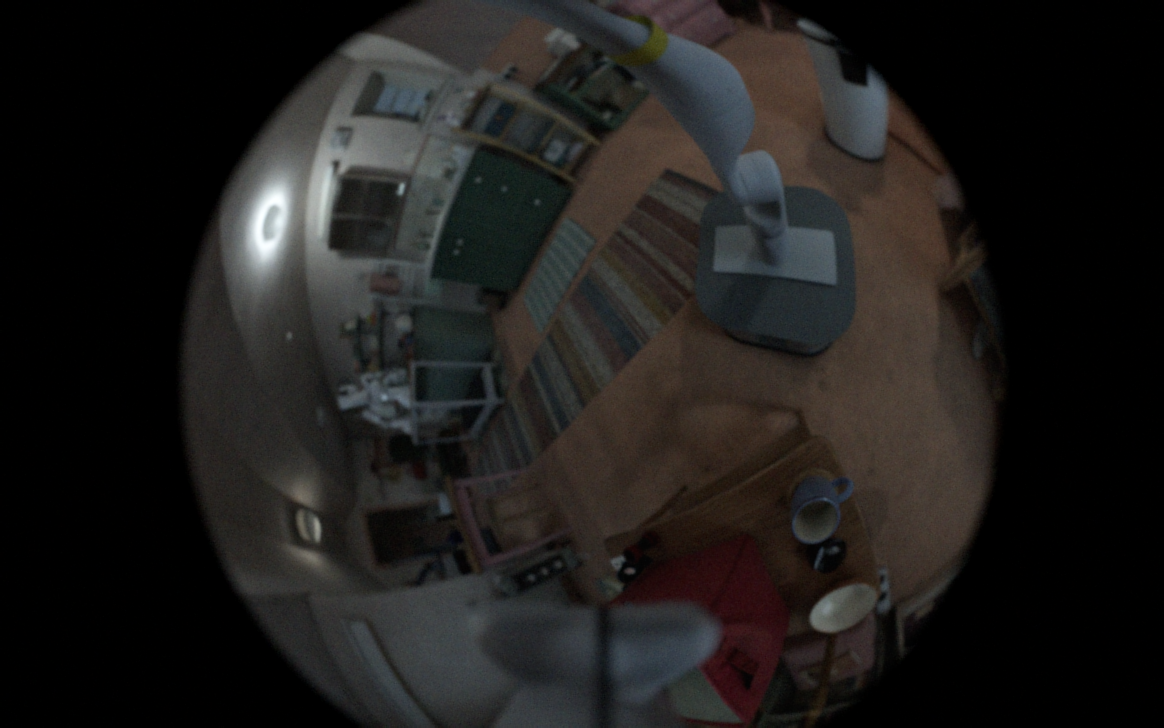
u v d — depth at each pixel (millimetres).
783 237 333
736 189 241
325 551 1043
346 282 1297
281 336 693
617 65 722
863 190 282
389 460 3125
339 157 478
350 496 2065
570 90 869
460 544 1252
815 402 581
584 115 1105
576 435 1478
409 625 681
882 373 381
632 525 1152
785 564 258
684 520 431
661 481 1039
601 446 1322
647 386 1106
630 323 1167
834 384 528
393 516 4147
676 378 997
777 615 197
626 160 1129
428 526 4625
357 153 570
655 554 475
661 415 1051
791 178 512
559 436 1608
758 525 317
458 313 2324
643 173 1050
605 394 1299
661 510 754
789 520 276
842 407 503
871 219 305
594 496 1365
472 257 1544
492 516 1468
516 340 2073
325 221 755
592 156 1355
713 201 547
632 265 1146
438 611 895
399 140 723
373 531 3202
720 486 678
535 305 1821
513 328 2124
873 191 245
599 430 1333
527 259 1864
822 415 559
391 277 1520
